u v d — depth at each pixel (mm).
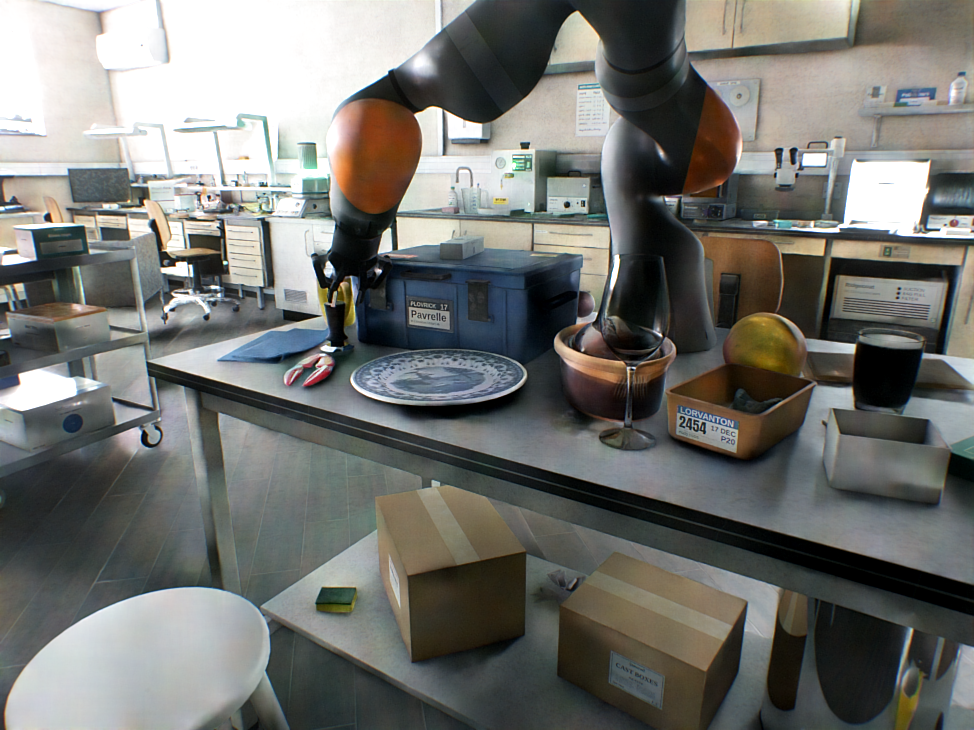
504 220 3767
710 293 1312
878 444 659
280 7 5143
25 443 2463
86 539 2151
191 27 5772
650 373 839
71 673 832
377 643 1316
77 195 6415
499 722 1126
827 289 3029
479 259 1201
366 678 1560
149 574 1963
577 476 720
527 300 1081
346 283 1340
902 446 651
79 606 1820
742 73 3467
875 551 575
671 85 958
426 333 1184
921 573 546
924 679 897
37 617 1776
